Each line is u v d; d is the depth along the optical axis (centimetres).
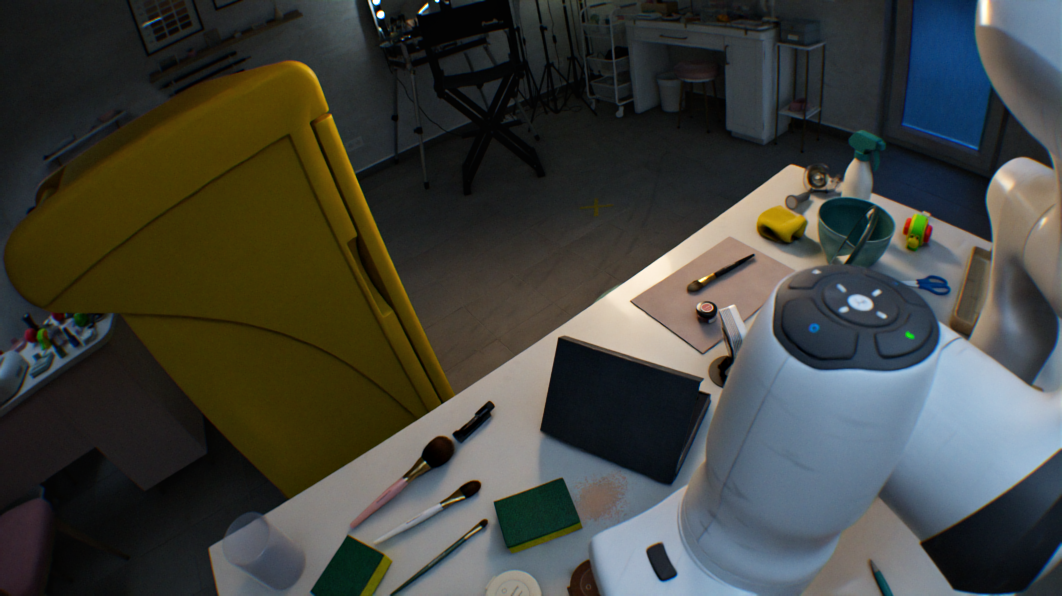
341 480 70.3
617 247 237.5
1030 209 34.3
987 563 12.3
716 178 274.3
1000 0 15.0
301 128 86.9
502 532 56.9
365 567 54.8
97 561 130.3
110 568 128.2
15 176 208.3
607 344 84.2
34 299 53.2
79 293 60.7
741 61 275.1
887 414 13.5
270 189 86.7
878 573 42.5
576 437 67.6
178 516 148.7
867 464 14.3
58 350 115.0
